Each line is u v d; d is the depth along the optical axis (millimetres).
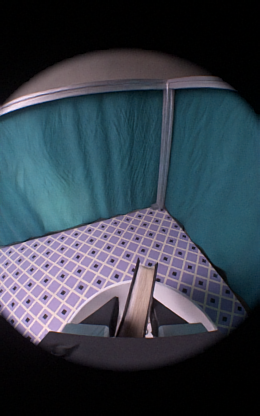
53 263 744
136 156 788
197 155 607
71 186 775
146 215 983
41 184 711
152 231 869
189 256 719
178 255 730
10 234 823
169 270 672
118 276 670
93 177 787
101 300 311
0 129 503
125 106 609
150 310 100
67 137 625
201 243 738
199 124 541
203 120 513
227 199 512
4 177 625
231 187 482
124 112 623
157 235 842
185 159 700
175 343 50
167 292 302
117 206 959
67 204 824
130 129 682
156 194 1010
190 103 551
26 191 711
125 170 804
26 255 791
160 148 794
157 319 82
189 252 737
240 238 504
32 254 795
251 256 452
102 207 925
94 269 706
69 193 793
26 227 844
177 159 754
